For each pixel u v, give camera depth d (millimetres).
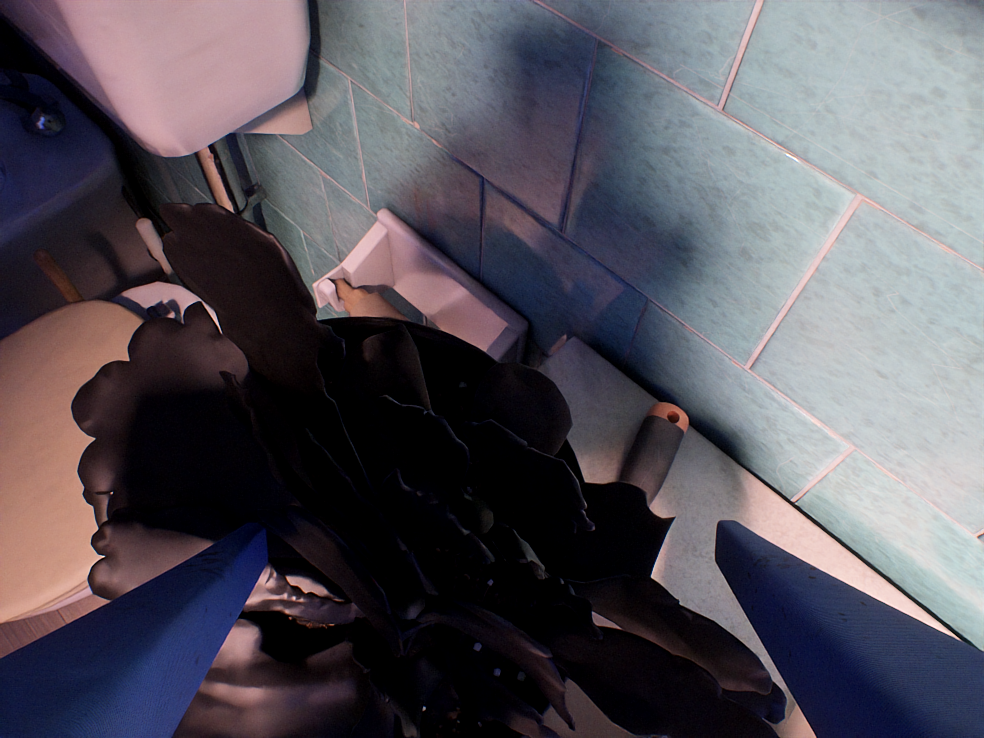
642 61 363
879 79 284
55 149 1240
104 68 441
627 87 379
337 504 174
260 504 161
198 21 449
